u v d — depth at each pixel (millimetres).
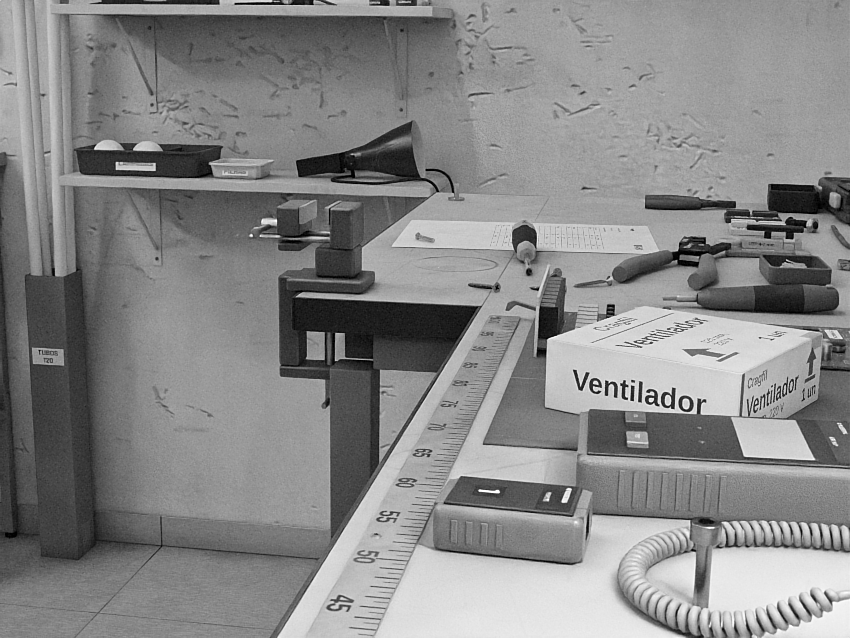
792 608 496
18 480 2853
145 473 2794
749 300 1106
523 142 2497
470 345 980
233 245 2646
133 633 2406
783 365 776
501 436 753
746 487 621
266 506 2761
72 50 2616
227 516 2782
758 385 748
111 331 2736
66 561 2728
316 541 2749
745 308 1110
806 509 619
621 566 552
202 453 2760
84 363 2717
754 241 1438
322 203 2594
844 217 1637
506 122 2494
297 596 541
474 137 2511
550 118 2478
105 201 2674
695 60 2407
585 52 2439
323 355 2663
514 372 896
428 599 540
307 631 510
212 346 2702
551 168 2498
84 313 2738
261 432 2725
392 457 720
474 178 2529
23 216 2714
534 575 565
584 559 583
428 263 1326
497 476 691
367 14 2257
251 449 2738
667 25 2403
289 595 2578
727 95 2411
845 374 900
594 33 2429
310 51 2531
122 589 2595
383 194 2322
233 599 2557
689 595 546
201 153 2409
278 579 2653
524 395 839
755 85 2398
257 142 2590
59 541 2733
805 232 1568
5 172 2700
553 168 2498
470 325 1048
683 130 2439
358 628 510
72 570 2683
